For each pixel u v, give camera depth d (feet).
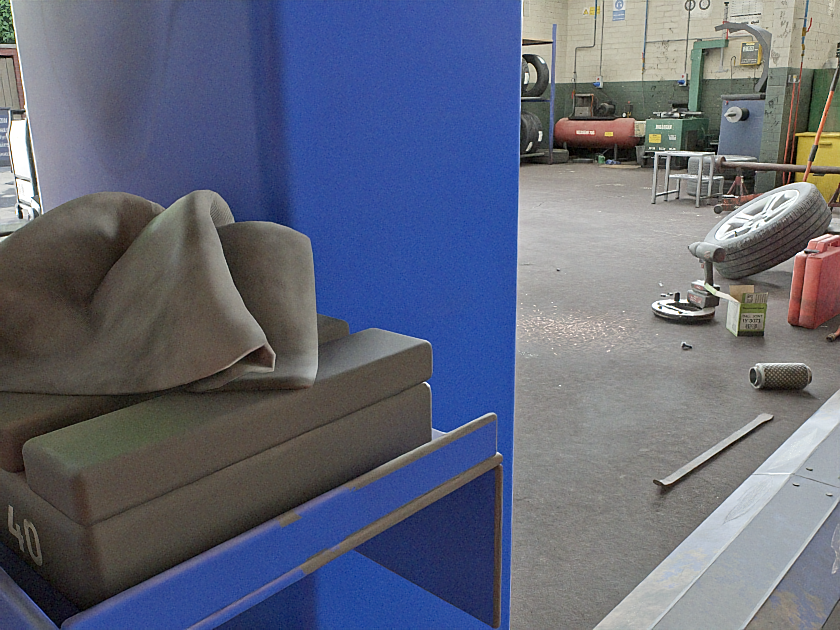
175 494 0.595
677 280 12.549
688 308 10.646
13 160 19.924
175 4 1.091
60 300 0.776
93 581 0.552
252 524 0.654
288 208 1.051
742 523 5.201
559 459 6.388
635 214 19.676
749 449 6.517
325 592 1.239
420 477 0.734
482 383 1.461
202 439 0.599
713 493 5.803
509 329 1.496
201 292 0.690
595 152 37.606
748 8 31.398
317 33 1.029
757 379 7.754
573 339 9.557
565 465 6.282
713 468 6.193
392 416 0.774
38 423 0.627
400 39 1.144
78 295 0.812
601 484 5.964
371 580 1.320
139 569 0.575
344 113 1.089
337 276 1.135
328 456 0.712
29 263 0.783
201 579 0.562
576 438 6.777
